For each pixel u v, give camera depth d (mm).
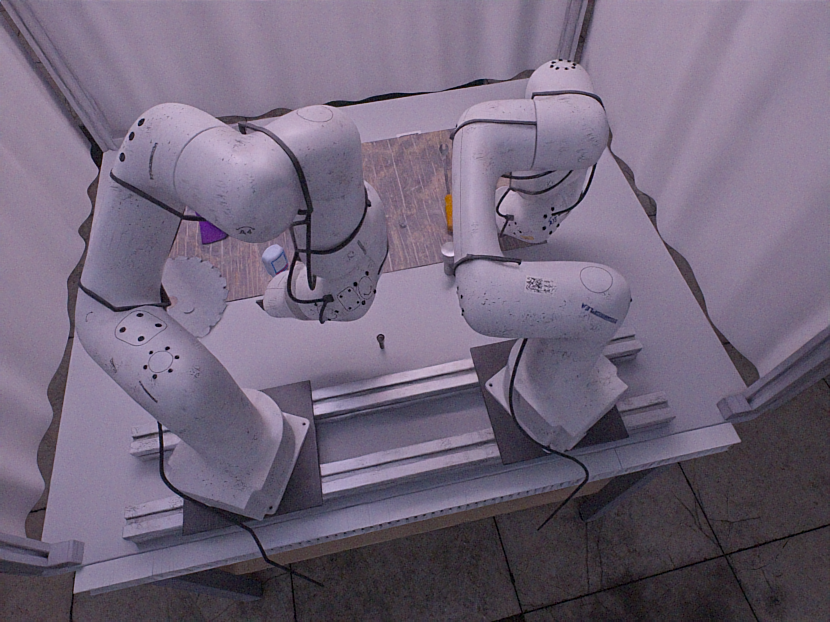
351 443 775
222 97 1133
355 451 768
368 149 1101
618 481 1233
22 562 633
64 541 688
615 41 1024
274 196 432
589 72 1140
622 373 824
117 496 742
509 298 520
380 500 734
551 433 681
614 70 1058
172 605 1468
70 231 944
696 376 818
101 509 733
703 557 1501
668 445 766
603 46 1062
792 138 665
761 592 1452
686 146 883
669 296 897
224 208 425
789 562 1490
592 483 1392
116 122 1123
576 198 839
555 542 1531
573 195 830
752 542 1519
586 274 526
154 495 742
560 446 697
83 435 790
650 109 951
